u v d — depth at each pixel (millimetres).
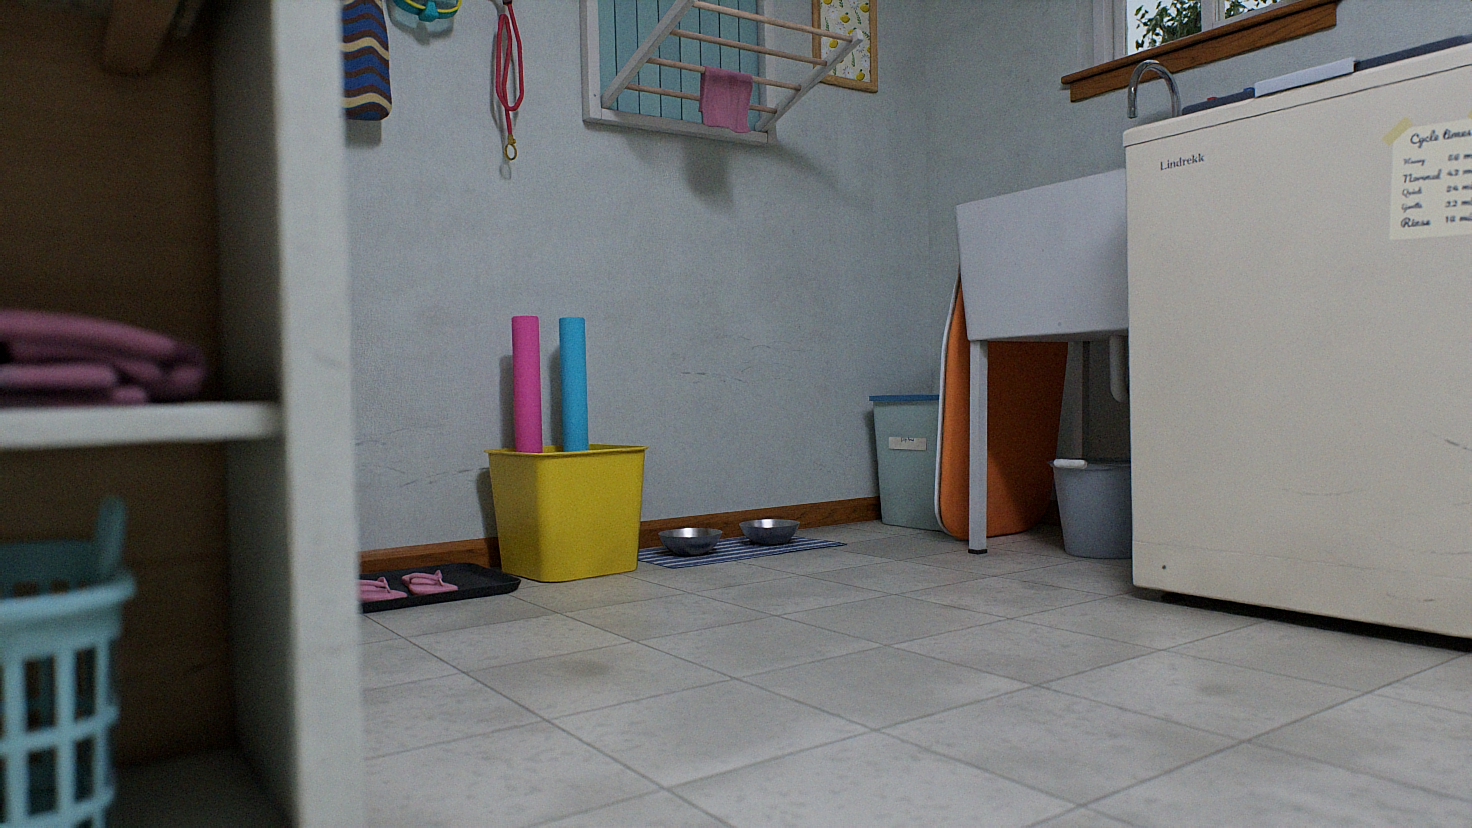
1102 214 2265
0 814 741
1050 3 3091
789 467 3186
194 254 874
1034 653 1649
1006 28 3228
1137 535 2025
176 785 800
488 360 2633
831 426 3282
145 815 743
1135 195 2004
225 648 888
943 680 1511
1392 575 1650
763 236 3129
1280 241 1780
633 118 2822
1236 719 1305
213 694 883
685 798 1096
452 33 2579
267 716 767
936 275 3504
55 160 818
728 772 1168
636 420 2879
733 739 1278
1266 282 1802
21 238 806
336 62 611
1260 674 1500
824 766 1179
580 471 2395
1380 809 1023
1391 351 1643
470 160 2606
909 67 3476
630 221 2868
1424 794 1057
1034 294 2433
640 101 2875
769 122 3034
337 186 612
